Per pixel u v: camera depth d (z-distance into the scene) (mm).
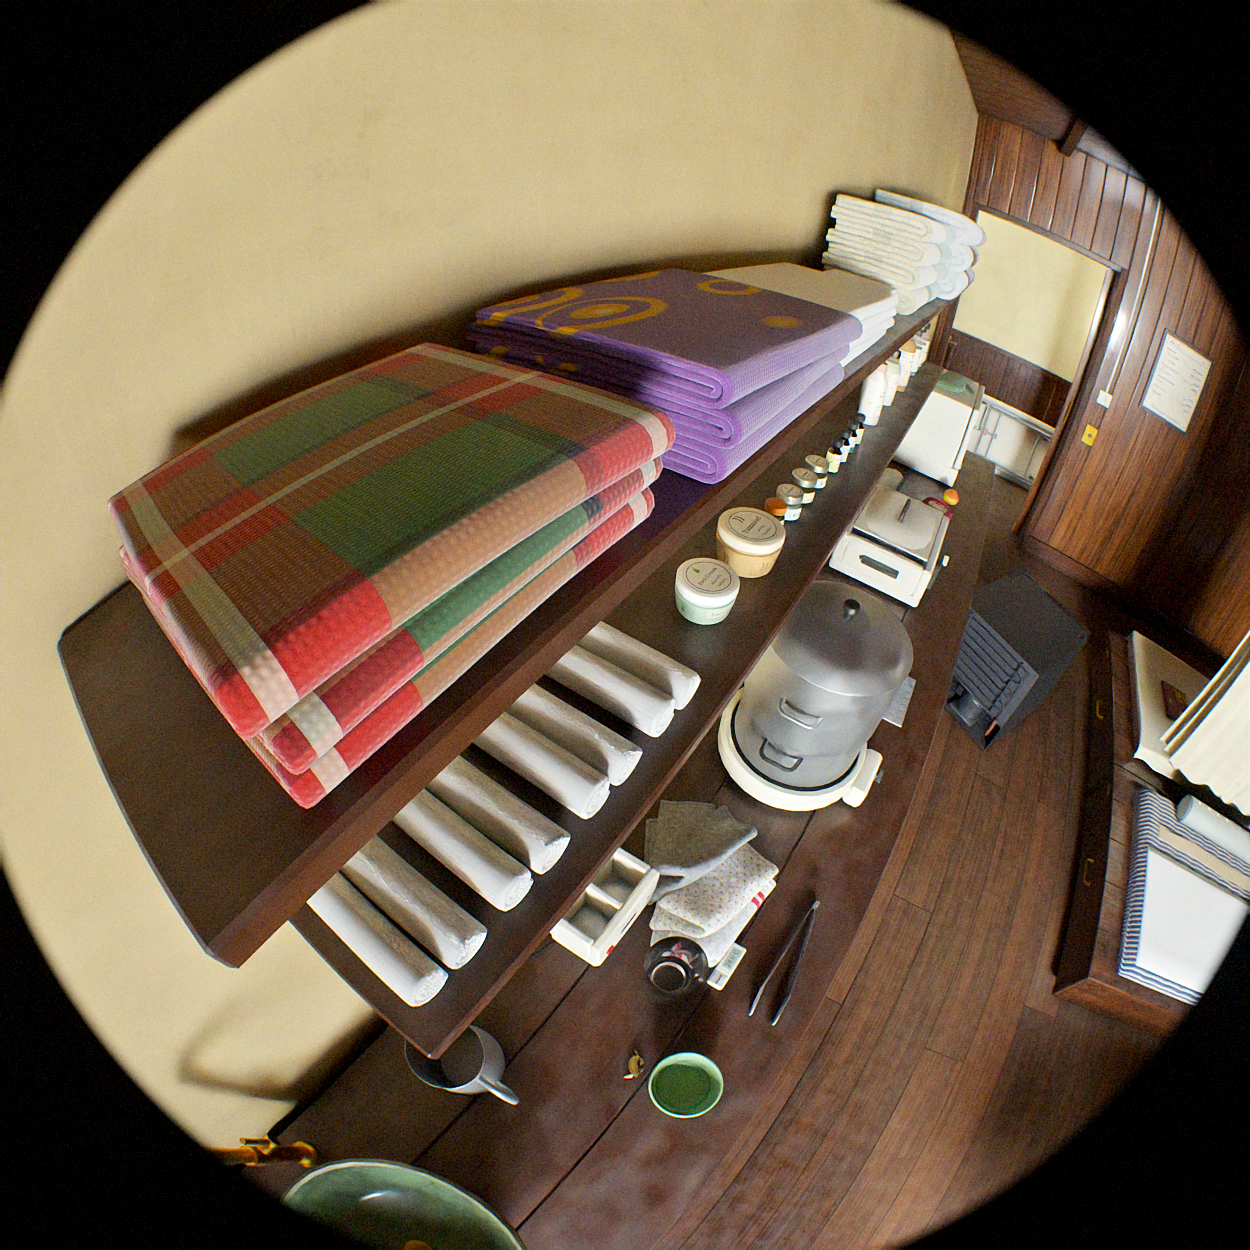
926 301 895
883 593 1592
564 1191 568
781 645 915
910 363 1366
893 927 1710
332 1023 624
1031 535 3357
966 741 2299
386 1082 663
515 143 320
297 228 237
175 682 202
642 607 732
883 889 1816
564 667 610
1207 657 2773
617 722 606
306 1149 524
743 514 788
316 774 166
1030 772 2180
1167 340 2063
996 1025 1402
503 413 241
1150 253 1838
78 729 235
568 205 400
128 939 294
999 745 2287
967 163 2139
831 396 471
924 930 1695
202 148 158
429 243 320
